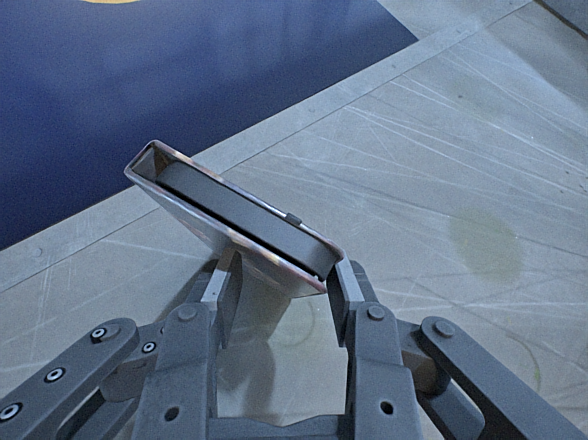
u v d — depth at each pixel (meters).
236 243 0.091
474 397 0.061
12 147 0.235
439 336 0.073
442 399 0.076
